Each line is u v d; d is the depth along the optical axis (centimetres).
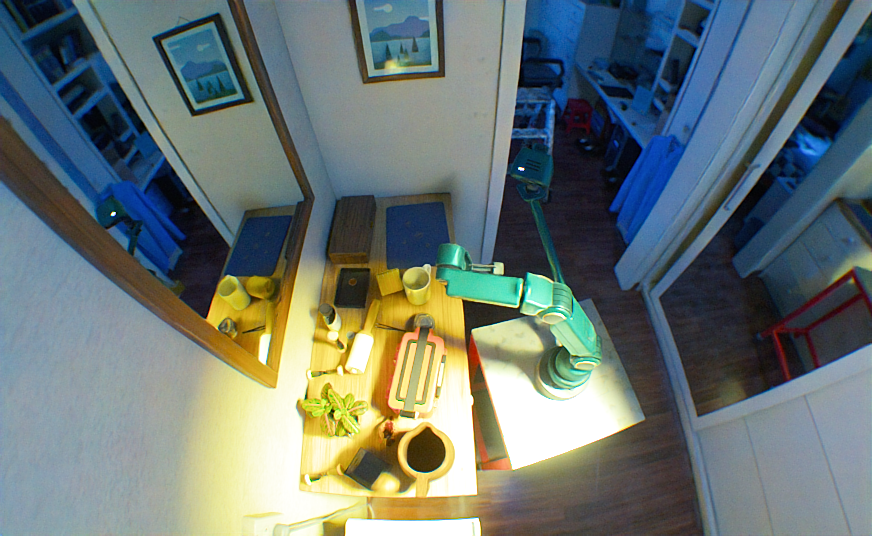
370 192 128.9
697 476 123.9
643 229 169.0
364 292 104.8
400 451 62.1
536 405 81.9
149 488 29.5
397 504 138.3
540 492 136.3
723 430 113.5
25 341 18.4
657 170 167.5
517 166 70.0
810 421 69.2
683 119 139.9
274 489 60.6
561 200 246.1
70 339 23.5
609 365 85.9
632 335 179.0
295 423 77.3
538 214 81.8
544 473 141.5
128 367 31.1
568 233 227.0
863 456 47.8
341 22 75.7
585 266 210.1
